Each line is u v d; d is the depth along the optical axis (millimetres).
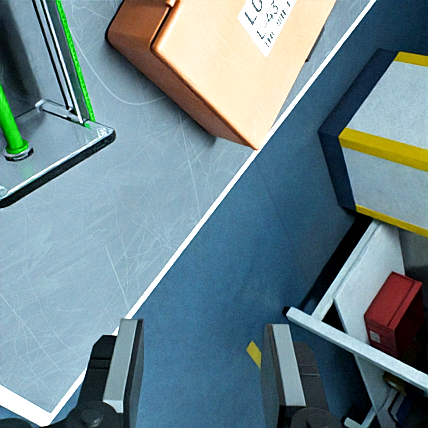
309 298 2814
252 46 393
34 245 372
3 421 132
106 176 399
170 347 2045
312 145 2334
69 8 334
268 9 392
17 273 369
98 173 392
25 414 422
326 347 3211
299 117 2187
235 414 2621
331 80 2276
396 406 3975
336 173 2491
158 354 2003
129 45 347
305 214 2488
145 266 463
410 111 2221
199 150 466
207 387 2342
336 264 2927
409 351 3588
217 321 2229
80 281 414
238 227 2120
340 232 2832
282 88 437
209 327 2200
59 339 417
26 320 387
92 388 150
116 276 441
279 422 146
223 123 411
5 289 366
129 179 417
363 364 3198
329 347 3246
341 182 2526
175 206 466
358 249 2682
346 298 2663
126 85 385
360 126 2261
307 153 2325
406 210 2396
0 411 1537
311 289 2797
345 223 2842
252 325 2459
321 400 151
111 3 355
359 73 2431
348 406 3893
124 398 142
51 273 390
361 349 2398
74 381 444
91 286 424
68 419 134
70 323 420
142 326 172
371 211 2566
